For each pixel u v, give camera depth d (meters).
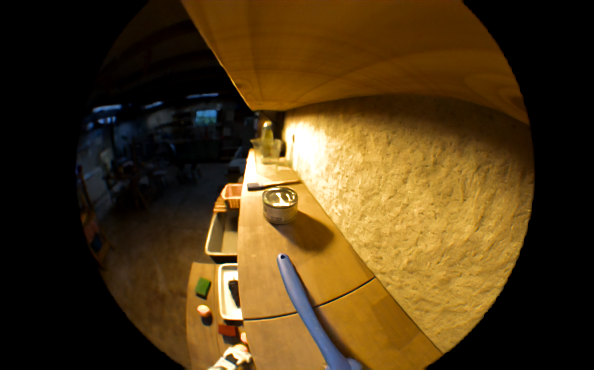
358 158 0.243
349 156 0.269
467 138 0.062
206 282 0.367
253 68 0.126
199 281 0.353
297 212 0.347
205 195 2.275
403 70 0.074
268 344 0.058
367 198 0.221
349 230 0.265
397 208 0.160
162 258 0.735
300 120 0.556
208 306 0.267
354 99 0.238
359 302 0.126
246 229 0.260
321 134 0.382
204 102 3.572
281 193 0.340
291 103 0.446
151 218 1.149
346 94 0.221
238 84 0.193
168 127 3.177
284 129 0.867
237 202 0.862
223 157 4.263
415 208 0.131
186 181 2.586
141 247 0.609
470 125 0.055
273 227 0.282
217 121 4.123
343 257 0.219
